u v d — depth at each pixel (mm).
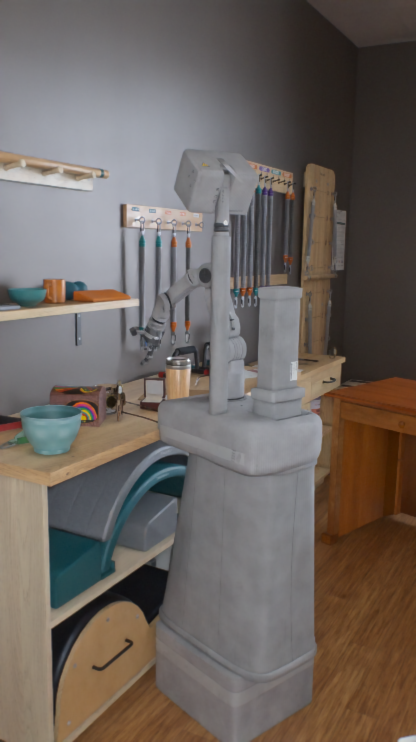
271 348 1848
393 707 2155
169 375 2260
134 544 2206
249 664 1932
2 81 2060
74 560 1890
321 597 2830
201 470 2030
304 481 1918
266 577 1885
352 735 2027
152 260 2868
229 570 1957
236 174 1739
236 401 2031
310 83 4200
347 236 5144
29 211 2213
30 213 2218
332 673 2323
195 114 3053
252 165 3558
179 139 2958
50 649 1785
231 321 2022
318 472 4118
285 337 1861
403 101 4830
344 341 5298
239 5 3309
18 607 1801
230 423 1821
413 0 3997
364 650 2460
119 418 2185
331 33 4428
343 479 3325
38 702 1818
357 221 5112
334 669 2345
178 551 2165
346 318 5264
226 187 1786
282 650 1955
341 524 3369
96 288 2557
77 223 2426
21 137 2150
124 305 2387
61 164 2250
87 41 2376
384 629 2599
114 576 2030
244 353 2058
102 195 2533
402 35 4647
